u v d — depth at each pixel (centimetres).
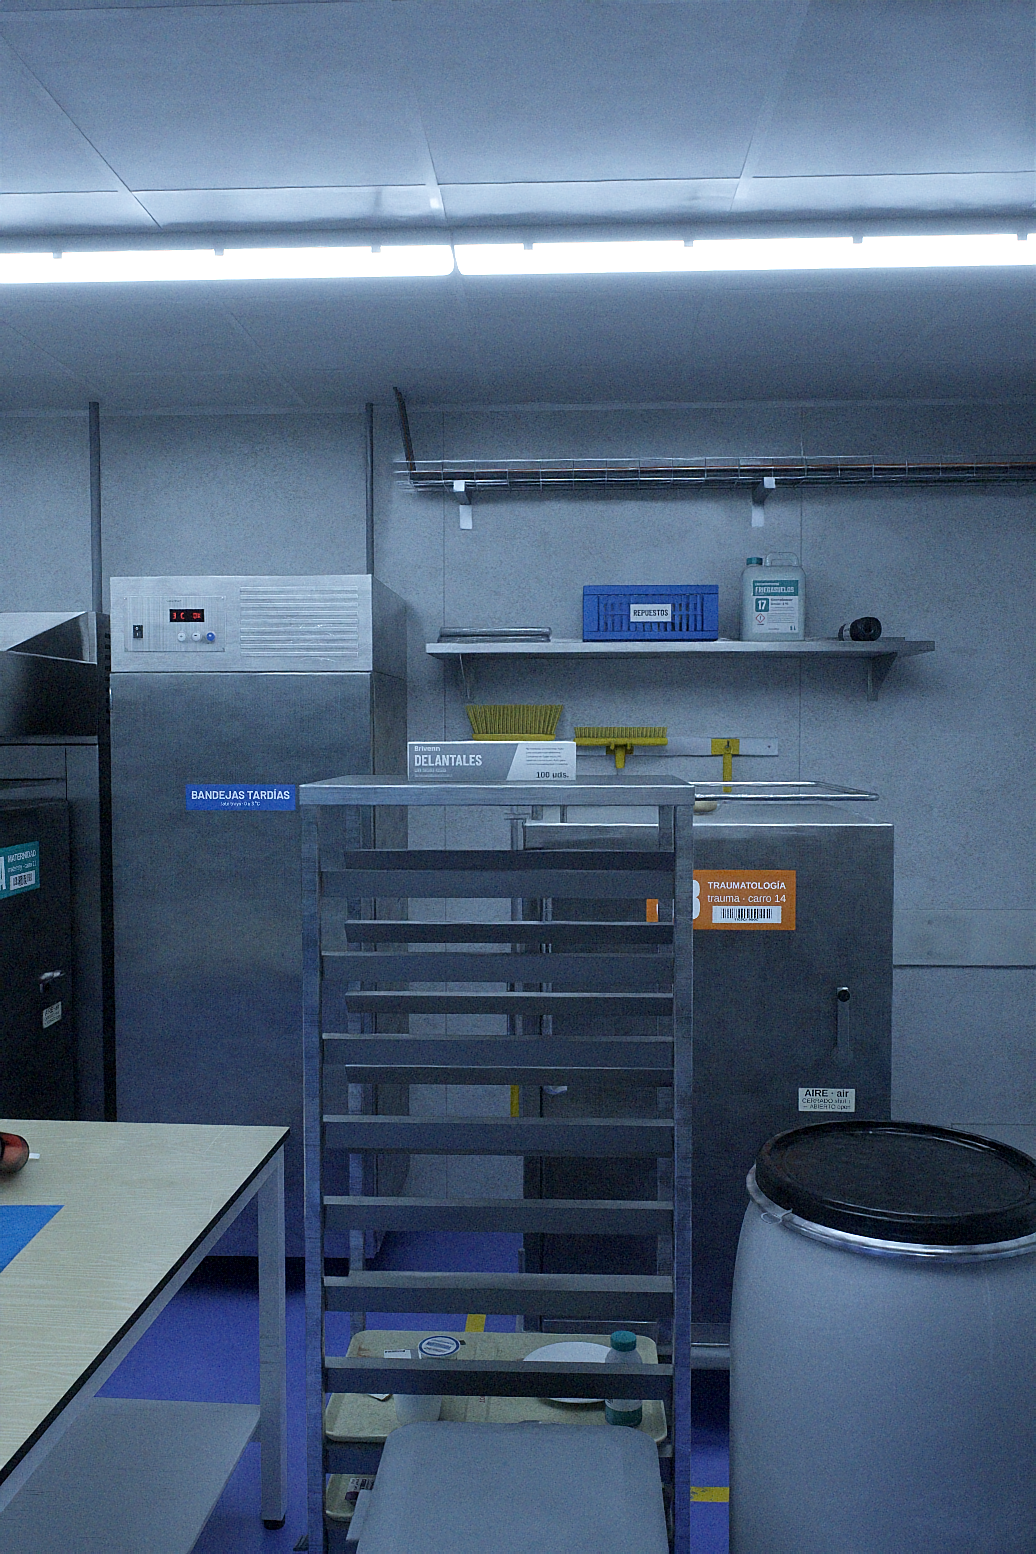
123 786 335.3
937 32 185.5
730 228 253.0
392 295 297.5
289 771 333.1
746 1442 177.6
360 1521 154.3
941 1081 400.6
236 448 402.0
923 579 394.0
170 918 336.3
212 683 333.0
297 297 298.5
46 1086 344.6
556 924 211.4
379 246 256.0
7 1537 209.5
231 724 333.2
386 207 247.4
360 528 401.3
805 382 373.3
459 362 352.2
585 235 254.3
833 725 397.3
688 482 385.8
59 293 295.9
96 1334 163.5
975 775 395.9
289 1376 305.9
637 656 386.7
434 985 406.7
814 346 338.0
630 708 399.9
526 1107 270.5
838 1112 267.3
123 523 404.7
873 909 265.1
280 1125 337.4
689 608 393.9
